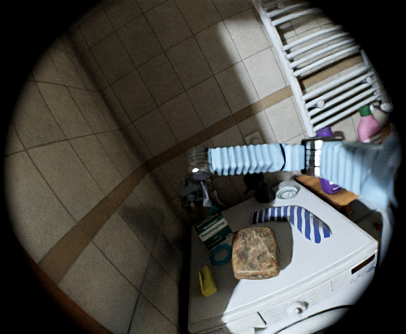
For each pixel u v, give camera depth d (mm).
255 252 496
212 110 849
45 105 437
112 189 574
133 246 533
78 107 591
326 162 315
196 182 476
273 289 454
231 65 791
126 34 731
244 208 868
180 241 878
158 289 534
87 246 380
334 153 280
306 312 469
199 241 812
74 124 532
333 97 844
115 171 641
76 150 492
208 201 417
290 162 392
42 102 428
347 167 244
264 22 681
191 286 602
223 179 957
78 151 499
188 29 737
